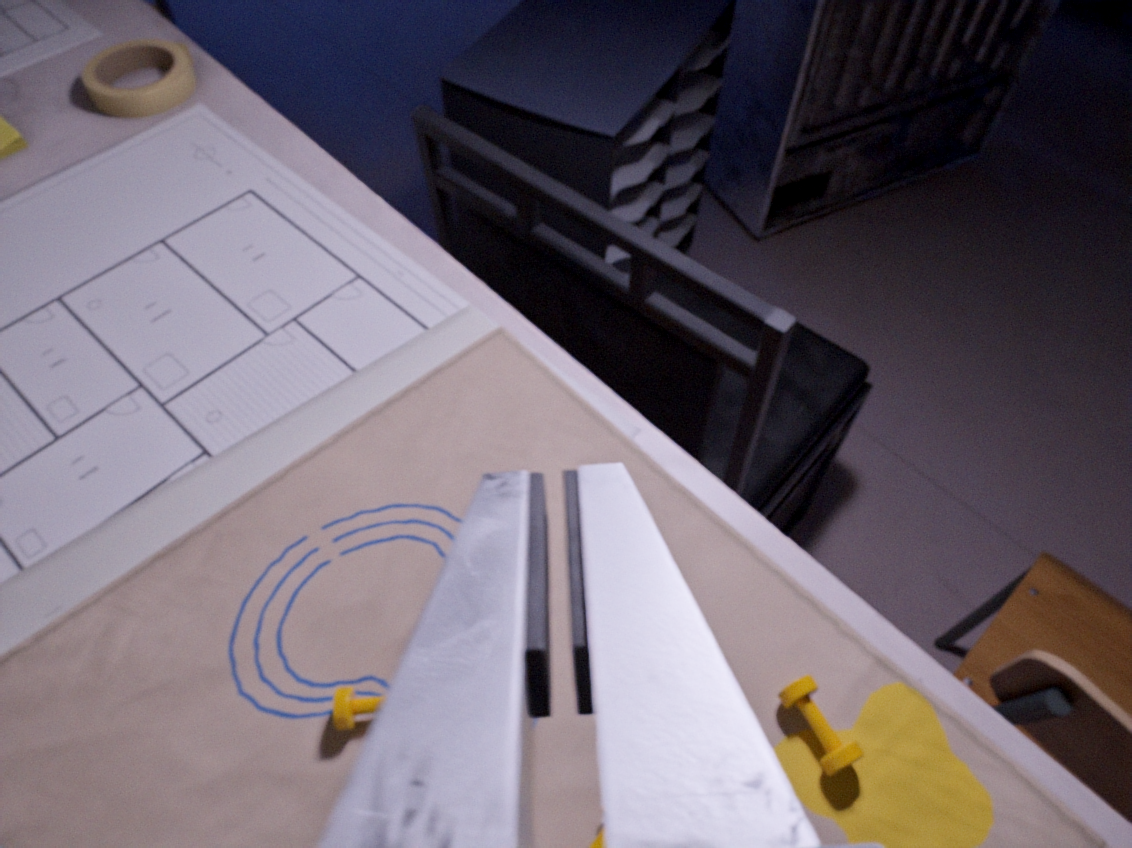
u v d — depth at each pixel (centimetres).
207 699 49.2
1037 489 169.5
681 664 7.1
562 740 48.0
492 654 7.5
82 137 80.8
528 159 137.2
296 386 63.1
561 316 87.8
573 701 49.3
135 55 86.4
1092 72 257.5
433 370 63.9
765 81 181.8
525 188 75.3
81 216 74.1
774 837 5.6
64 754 47.3
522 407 61.9
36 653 50.8
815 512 166.1
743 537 55.7
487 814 5.9
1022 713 72.9
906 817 45.7
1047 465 172.9
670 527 56.1
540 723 48.5
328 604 52.7
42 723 48.3
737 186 206.7
